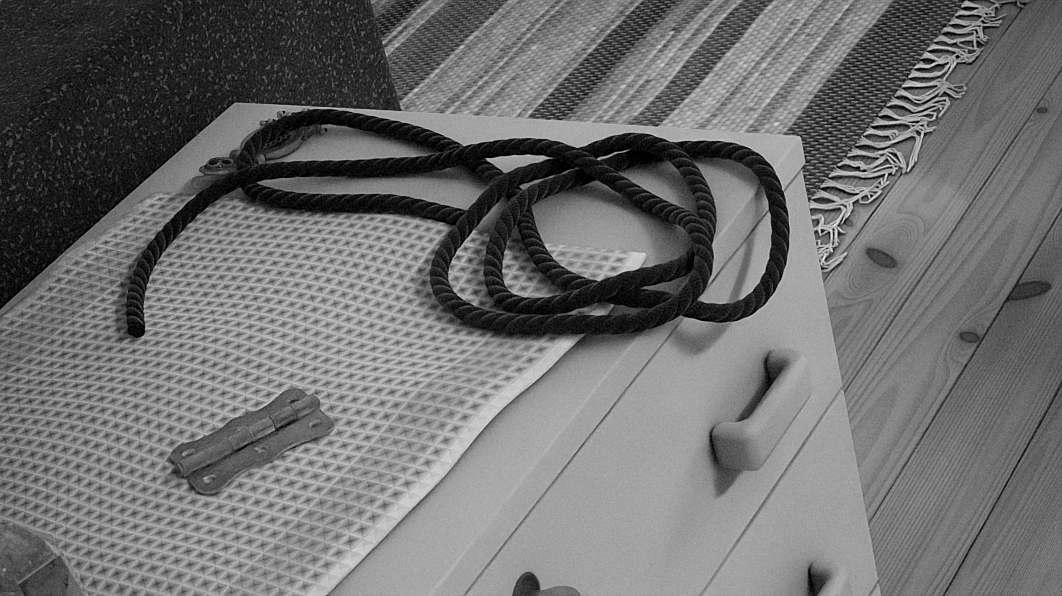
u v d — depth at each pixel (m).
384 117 1.380
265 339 1.185
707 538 1.224
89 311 1.242
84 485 1.105
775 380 1.236
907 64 2.548
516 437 1.073
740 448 1.204
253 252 1.264
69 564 0.982
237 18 1.460
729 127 2.501
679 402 1.177
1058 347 2.058
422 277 1.207
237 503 1.067
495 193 1.237
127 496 1.090
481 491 1.043
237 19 1.461
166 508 1.075
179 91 1.419
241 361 1.172
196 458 1.089
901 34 2.612
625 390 1.127
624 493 1.136
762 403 1.218
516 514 1.043
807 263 1.295
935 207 2.297
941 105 2.462
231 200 1.322
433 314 1.174
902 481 1.940
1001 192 2.297
